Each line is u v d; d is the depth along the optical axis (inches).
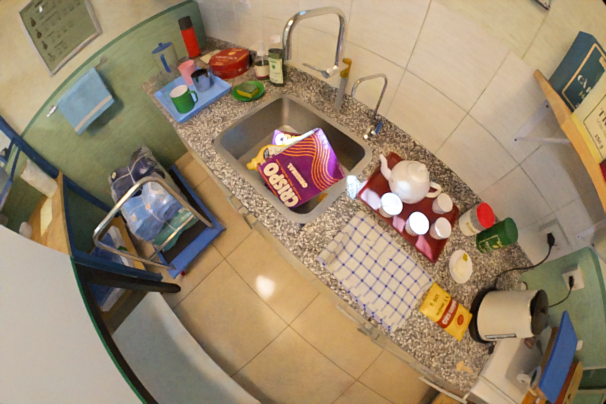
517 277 17.47
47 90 13.36
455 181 20.85
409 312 16.76
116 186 34.46
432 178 23.34
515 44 6.57
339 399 35.97
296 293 47.82
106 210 41.61
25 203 17.04
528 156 11.40
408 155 24.43
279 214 20.94
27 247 7.95
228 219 55.11
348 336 43.41
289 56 13.74
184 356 32.06
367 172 23.27
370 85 21.68
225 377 31.04
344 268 18.63
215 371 31.42
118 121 33.40
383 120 23.63
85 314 12.52
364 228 19.88
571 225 8.56
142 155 38.21
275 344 42.38
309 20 19.48
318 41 21.46
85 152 29.45
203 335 42.05
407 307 16.98
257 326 44.08
